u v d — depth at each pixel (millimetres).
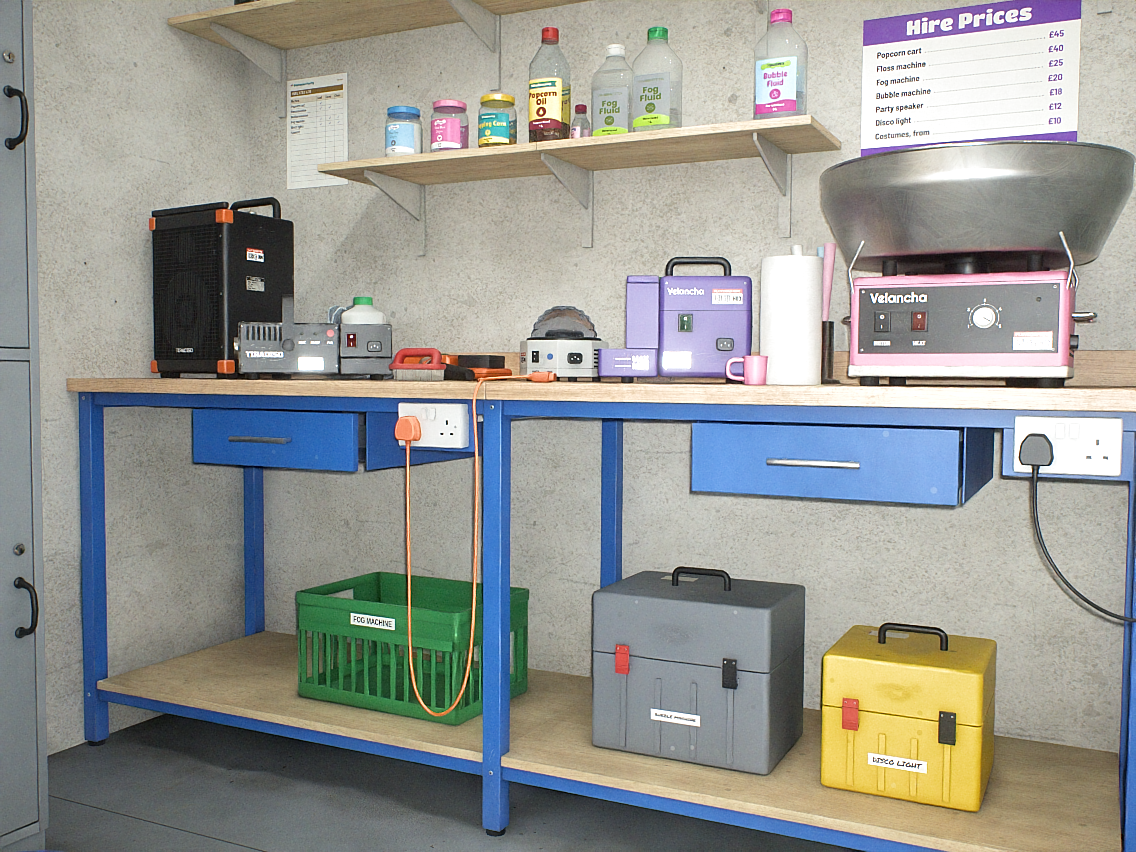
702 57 2466
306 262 2995
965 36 2214
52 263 2505
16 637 1941
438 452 2492
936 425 1714
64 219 2530
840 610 2384
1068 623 2182
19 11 1909
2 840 1929
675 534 2548
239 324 2344
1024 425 1633
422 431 2115
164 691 2504
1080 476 1630
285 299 2360
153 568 2800
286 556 3075
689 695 2054
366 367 2412
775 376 1955
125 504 2713
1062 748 2160
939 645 2006
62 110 2517
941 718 1841
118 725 2715
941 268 1994
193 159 2880
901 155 1730
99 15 2600
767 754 1996
